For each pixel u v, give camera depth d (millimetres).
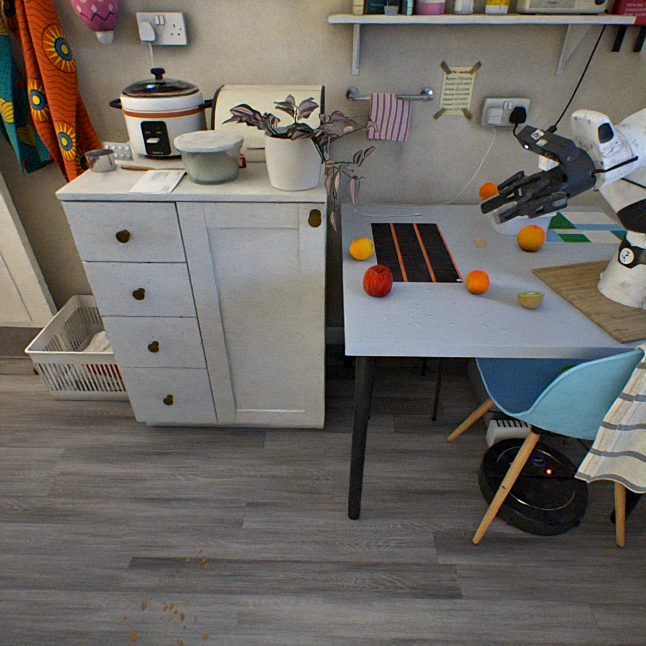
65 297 2079
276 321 1416
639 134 720
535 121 1602
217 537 1404
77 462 1630
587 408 994
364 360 1060
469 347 992
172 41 1455
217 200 1179
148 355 1497
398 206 1644
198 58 1511
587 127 717
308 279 1316
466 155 1675
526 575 1312
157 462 1630
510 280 1214
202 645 1170
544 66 1504
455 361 2084
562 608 1241
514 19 1273
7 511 1475
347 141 1655
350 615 1227
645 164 752
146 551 1368
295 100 1363
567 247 1375
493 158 1679
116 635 1188
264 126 1102
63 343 1957
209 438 1719
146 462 1630
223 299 1372
